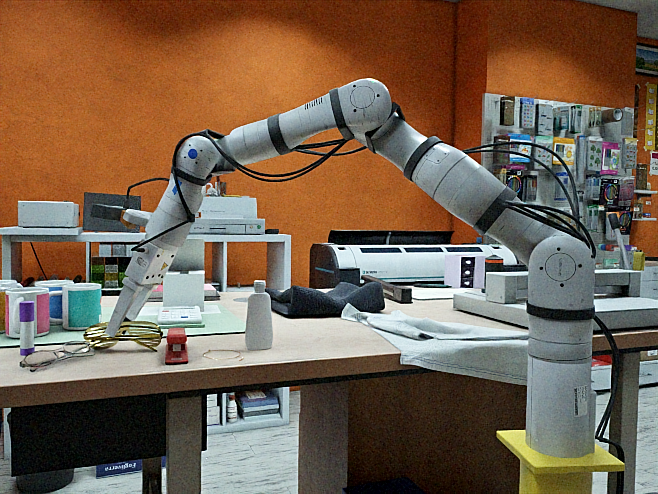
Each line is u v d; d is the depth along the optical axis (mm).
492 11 3964
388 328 1274
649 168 5150
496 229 917
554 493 832
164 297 1497
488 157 4001
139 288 1040
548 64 4168
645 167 4320
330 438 1735
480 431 1782
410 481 1597
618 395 1428
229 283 3761
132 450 1399
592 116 4148
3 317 1197
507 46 4024
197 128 3638
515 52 4052
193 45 3606
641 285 4555
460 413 1750
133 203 3141
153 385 929
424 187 943
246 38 3730
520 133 4064
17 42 3242
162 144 3563
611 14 4373
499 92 4016
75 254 3405
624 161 4269
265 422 3250
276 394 3412
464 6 4216
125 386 913
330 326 1362
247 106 3753
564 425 831
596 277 1546
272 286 3489
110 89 3436
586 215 4331
